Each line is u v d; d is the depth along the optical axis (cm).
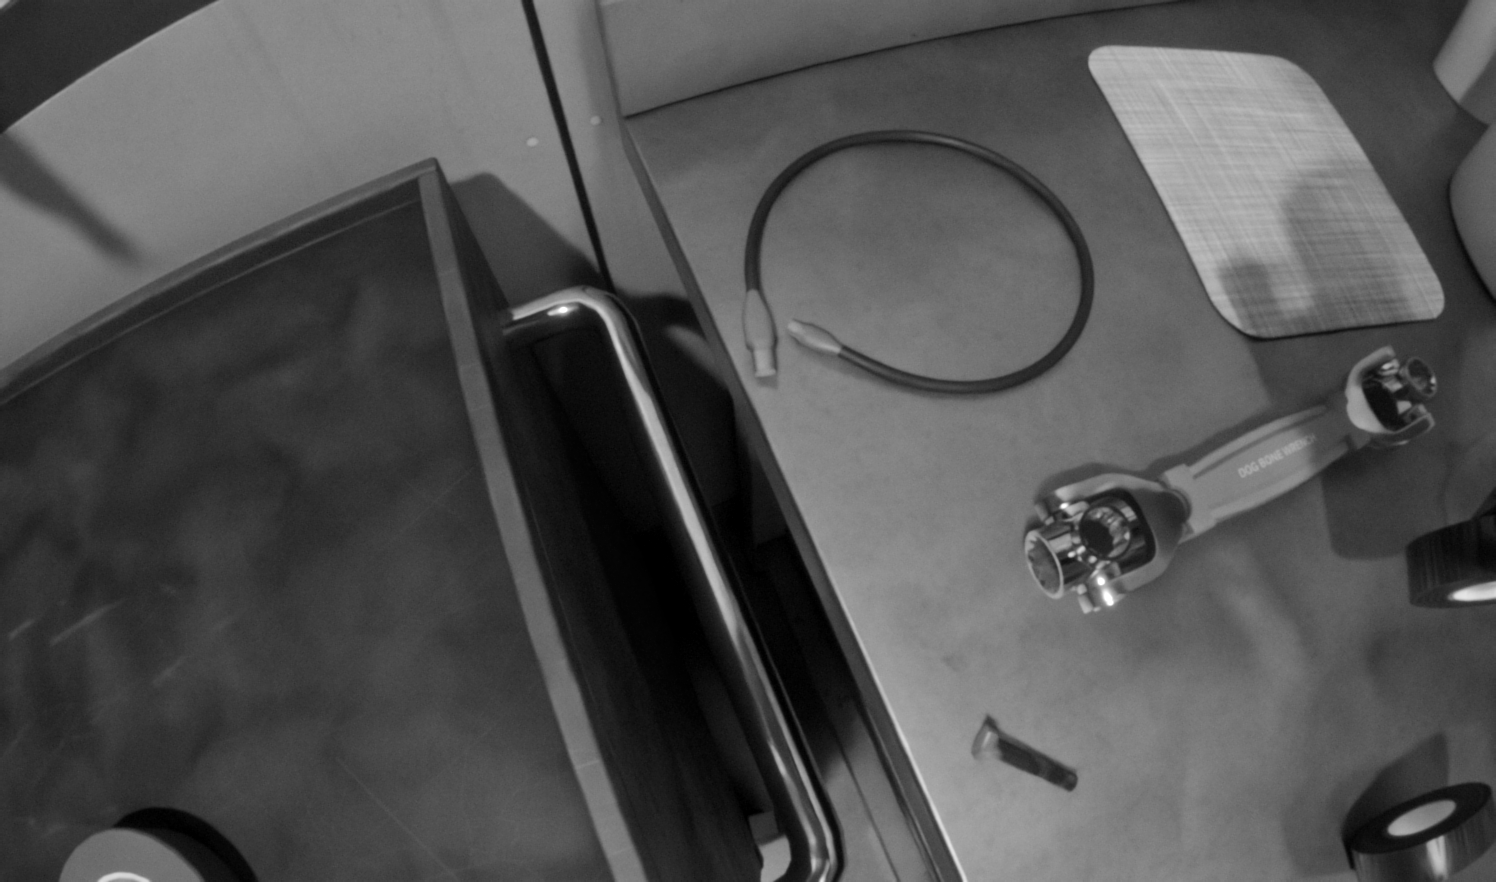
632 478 91.8
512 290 53.7
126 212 32.9
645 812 28.1
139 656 27.5
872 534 30.9
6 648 27.3
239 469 31.1
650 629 68.5
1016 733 27.6
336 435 31.7
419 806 25.5
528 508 29.8
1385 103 43.0
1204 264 36.0
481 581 29.0
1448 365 33.8
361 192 35.3
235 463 31.2
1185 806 26.0
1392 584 29.1
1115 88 41.3
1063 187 38.3
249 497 30.5
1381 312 34.9
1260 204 37.8
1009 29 43.8
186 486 30.8
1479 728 25.9
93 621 28.1
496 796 25.7
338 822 25.2
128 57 26.0
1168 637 28.8
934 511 31.2
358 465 31.1
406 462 31.1
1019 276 35.9
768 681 33.5
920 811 28.2
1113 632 29.0
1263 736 26.9
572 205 48.6
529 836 25.2
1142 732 27.3
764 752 32.3
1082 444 32.3
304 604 28.6
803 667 115.5
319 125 35.0
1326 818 25.2
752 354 33.3
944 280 35.8
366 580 29.0
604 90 41.2
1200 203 37.7
